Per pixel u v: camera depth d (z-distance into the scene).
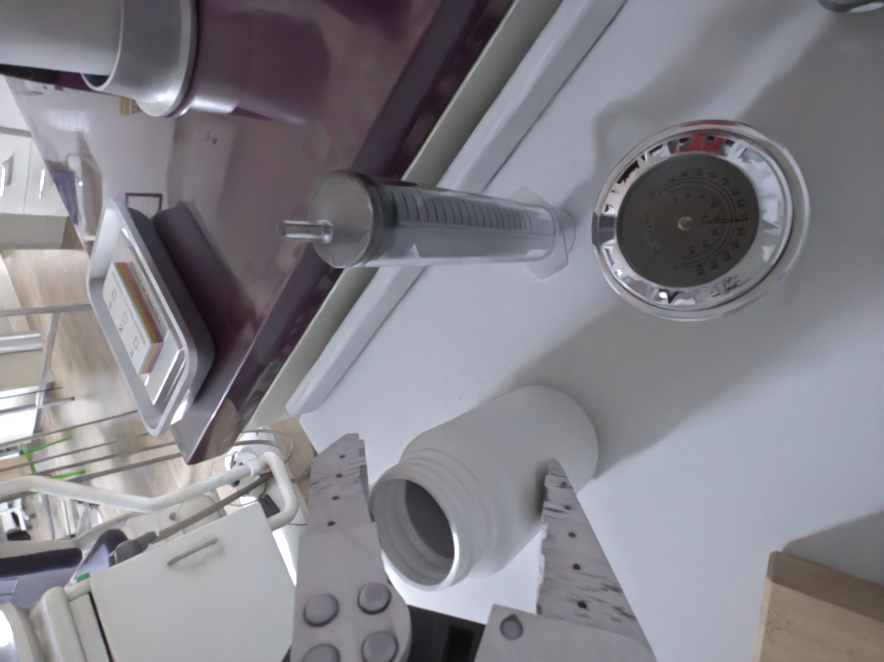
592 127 0.175
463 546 0.125
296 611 0.089
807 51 0.137
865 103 0.131
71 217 0.375
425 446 0.148
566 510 0.128
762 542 0.159
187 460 0.303
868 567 0.143
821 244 0.140
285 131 0.203
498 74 0.189
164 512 1.553
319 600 0.090
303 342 0.268
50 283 3.417
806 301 0.144
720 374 0.160
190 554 1.095
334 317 0.266
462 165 0.188
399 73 0.163
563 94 0.180
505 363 0.211
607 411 0.185
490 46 0.175
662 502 0.177
